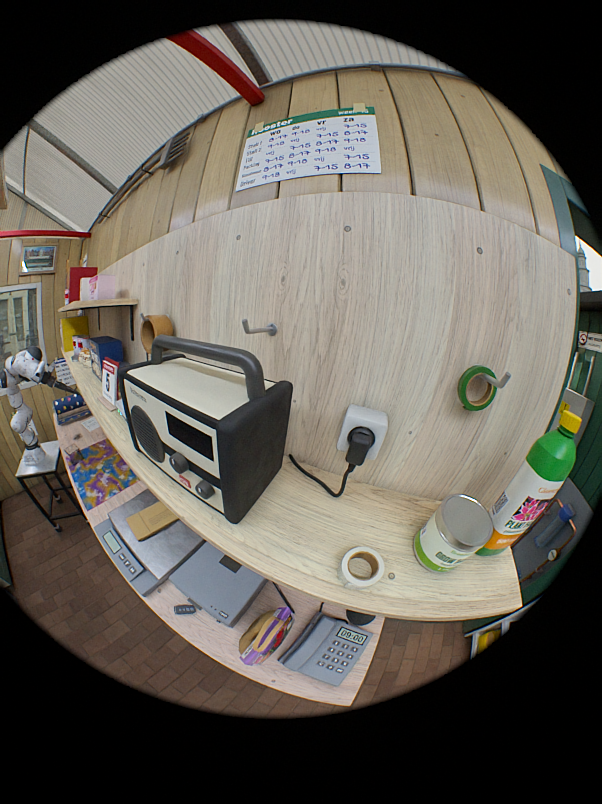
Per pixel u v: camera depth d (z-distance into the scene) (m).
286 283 0.300
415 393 0.241
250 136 0.262
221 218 0.328
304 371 0.319
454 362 0.205
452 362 0.206
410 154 0.155
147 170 0.420
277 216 0.277
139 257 0.503
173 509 0.222
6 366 0.441
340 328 0.277
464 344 0.193
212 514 0.228
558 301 0.082
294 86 0.162
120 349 0.598
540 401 0.126
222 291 0.364
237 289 0.346
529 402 0.139
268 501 0.265
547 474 0.062
